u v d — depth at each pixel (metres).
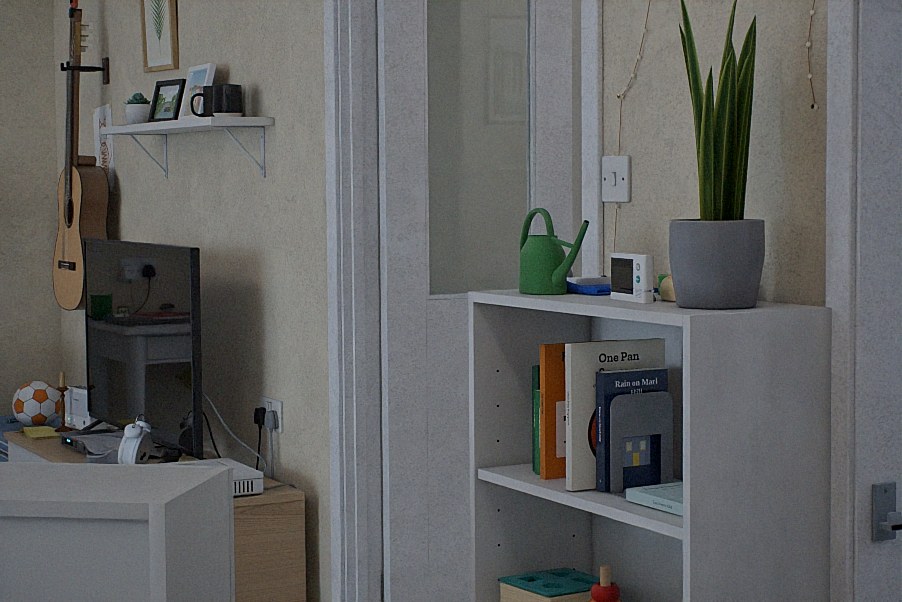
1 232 6.348
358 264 4.269
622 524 3.168
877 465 2.668
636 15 3.115
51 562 2.692
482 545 3.148
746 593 2.617
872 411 2.657
